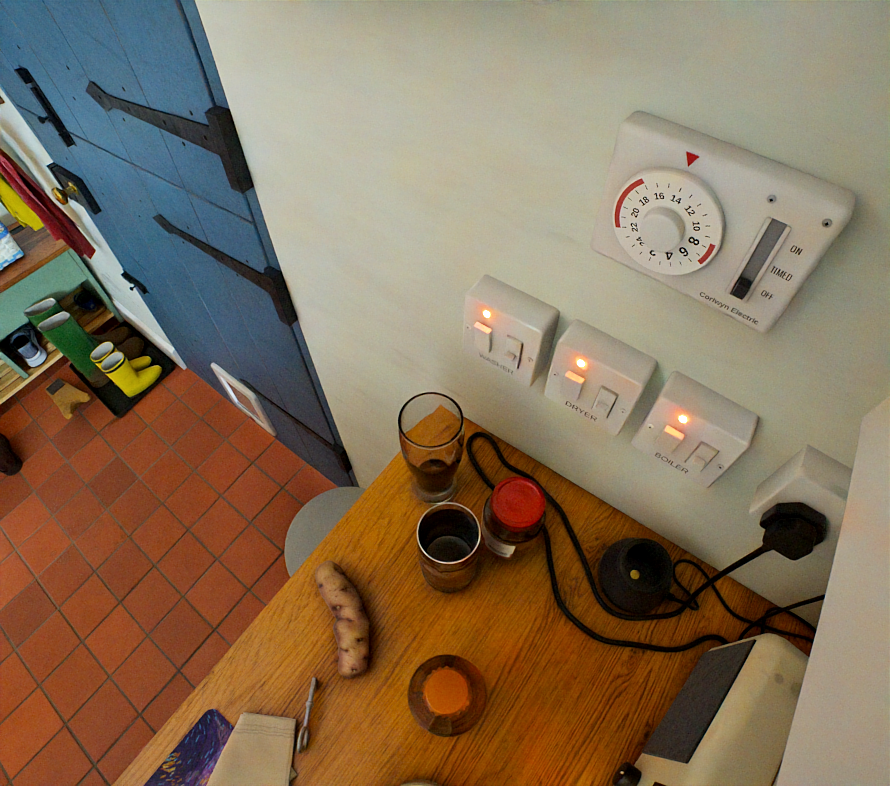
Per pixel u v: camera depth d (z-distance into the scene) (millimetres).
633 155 271
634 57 255
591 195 341
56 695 1225
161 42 506
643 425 431
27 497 1575
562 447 605
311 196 553
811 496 355
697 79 243
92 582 1412
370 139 432
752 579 543
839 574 168
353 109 416
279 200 600
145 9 480
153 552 1477
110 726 1188
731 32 218
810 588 485
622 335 419
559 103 304
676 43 237
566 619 545
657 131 256
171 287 1218
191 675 1273
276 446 1705
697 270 298
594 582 564
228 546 1499
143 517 1544
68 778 1119
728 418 379
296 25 380
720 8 214
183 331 1485
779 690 362
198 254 919
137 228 1061
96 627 1337
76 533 1503
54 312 1647
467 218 434
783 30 206
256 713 485
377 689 503
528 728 480
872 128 210
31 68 793
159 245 1040
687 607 548
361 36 353
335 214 550
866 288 260
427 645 531
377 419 932
